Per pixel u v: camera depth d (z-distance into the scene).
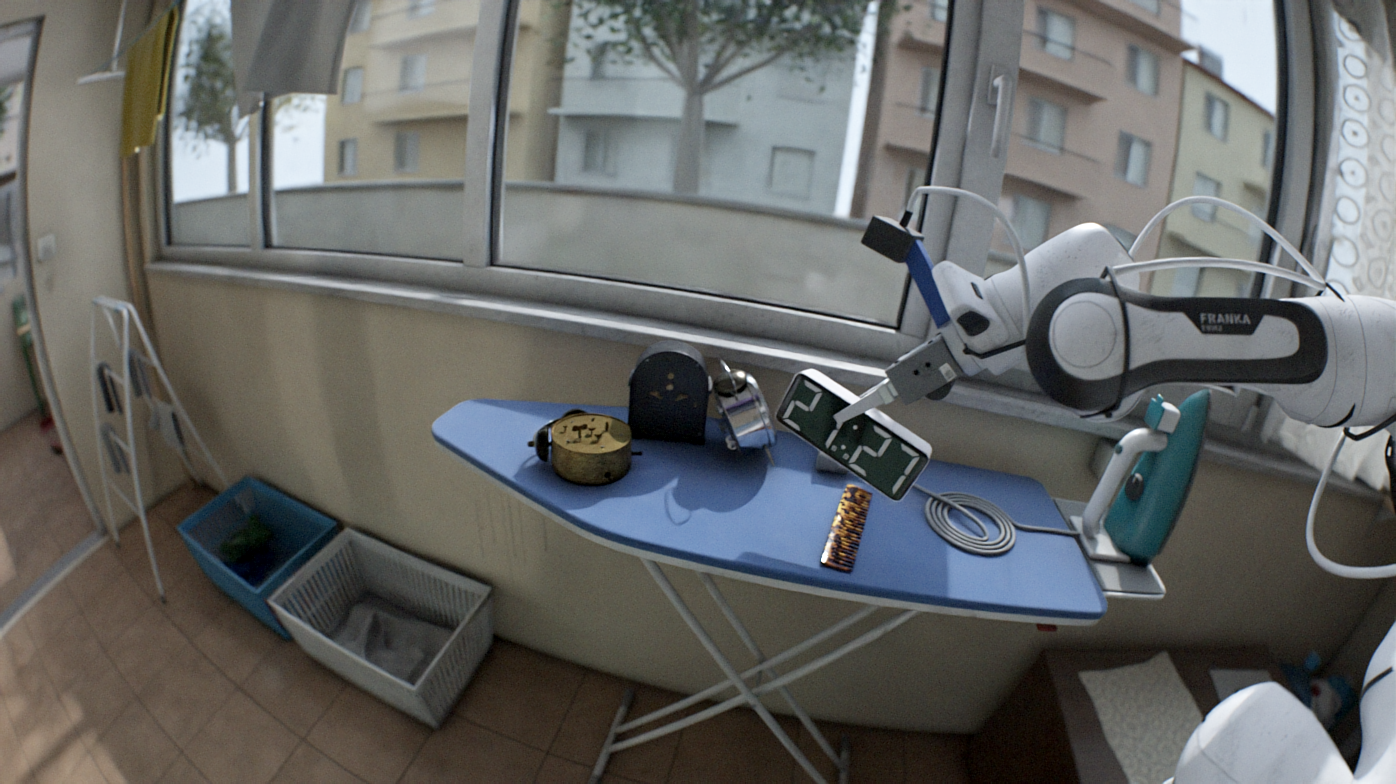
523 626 1.311
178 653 0.889
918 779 1.046
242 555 1.215
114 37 0.641
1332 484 0.622
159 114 0.651
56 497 1.073
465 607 1.272
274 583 1.055
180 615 1.007
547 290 0.955
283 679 0.997
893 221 0.511
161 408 1.175
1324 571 0.726
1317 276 0.213
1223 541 0.793
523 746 1.054
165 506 1.382
